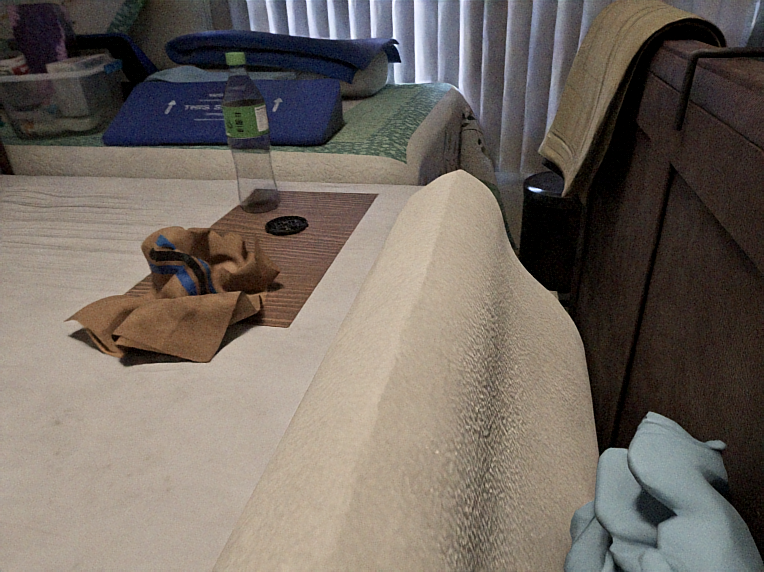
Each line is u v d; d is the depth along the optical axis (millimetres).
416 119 1333
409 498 229
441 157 1469
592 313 822
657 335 481
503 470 337
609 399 634
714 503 263
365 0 1821
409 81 1912
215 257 645
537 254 1796
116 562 349
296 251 755
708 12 1600
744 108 321
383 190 970
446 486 251
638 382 534
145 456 430
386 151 1108
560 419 459
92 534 370
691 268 406
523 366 464
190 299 544
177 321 537
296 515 214
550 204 1691
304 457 250
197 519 375
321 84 1272
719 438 336
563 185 1723
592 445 482
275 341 563
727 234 345
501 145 1949
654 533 284
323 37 1915
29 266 756
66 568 348
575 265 1004
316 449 249
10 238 852
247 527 232
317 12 1881
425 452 254
